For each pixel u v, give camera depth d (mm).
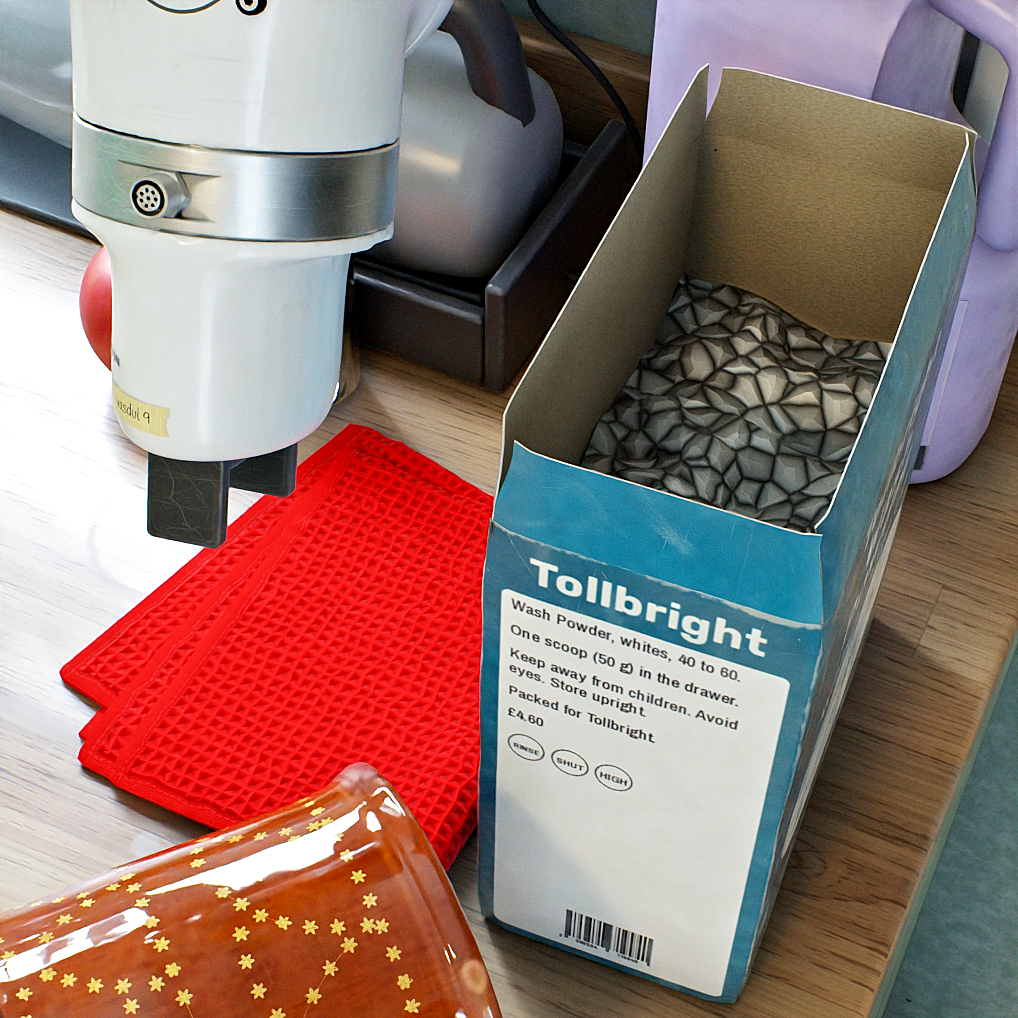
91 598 740
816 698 524
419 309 808
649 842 580
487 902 645
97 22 420
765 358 631
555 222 812
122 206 431
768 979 648
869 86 666
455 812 667
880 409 503
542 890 625
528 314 819
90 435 797
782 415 621
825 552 473
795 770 531
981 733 892
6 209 888
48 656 720
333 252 440
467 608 733
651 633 506
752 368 625
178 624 726
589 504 481
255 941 513
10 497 772
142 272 435
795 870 677
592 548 491
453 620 728
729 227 642
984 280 717
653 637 507
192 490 466
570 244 840
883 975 655
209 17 409
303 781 677
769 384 623
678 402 610
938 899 1260
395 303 811
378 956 518
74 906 525
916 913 1027
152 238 430
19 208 883
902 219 614
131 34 415
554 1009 636
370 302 818
